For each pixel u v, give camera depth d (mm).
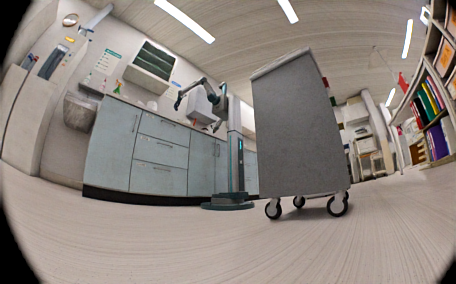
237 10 1753
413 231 111
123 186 903
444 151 412
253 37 2249
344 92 3603
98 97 1224
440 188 164
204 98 2438
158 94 1963
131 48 1658
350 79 3061
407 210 221
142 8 1418
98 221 311
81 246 121
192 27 1962
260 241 367
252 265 221
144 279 124
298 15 1767
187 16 1756
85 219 270
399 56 1872
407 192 396
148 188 1079
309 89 694
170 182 1273
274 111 811
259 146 819
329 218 500
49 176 563
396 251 98
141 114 1202
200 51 2483
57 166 684
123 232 304
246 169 2346
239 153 1467
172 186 1278
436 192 168
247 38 2269
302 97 712
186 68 2593
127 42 1595
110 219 386
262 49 2501
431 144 589
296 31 2070
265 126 827
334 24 1781
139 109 1175
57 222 133
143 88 1794
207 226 568
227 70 3014
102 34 1211
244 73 3118
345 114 3730
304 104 696
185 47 2349
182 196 1352
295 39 2234
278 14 1796
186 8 1627
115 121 963
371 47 1990
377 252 132
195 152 1621
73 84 923
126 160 983
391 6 931
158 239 328
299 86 739
